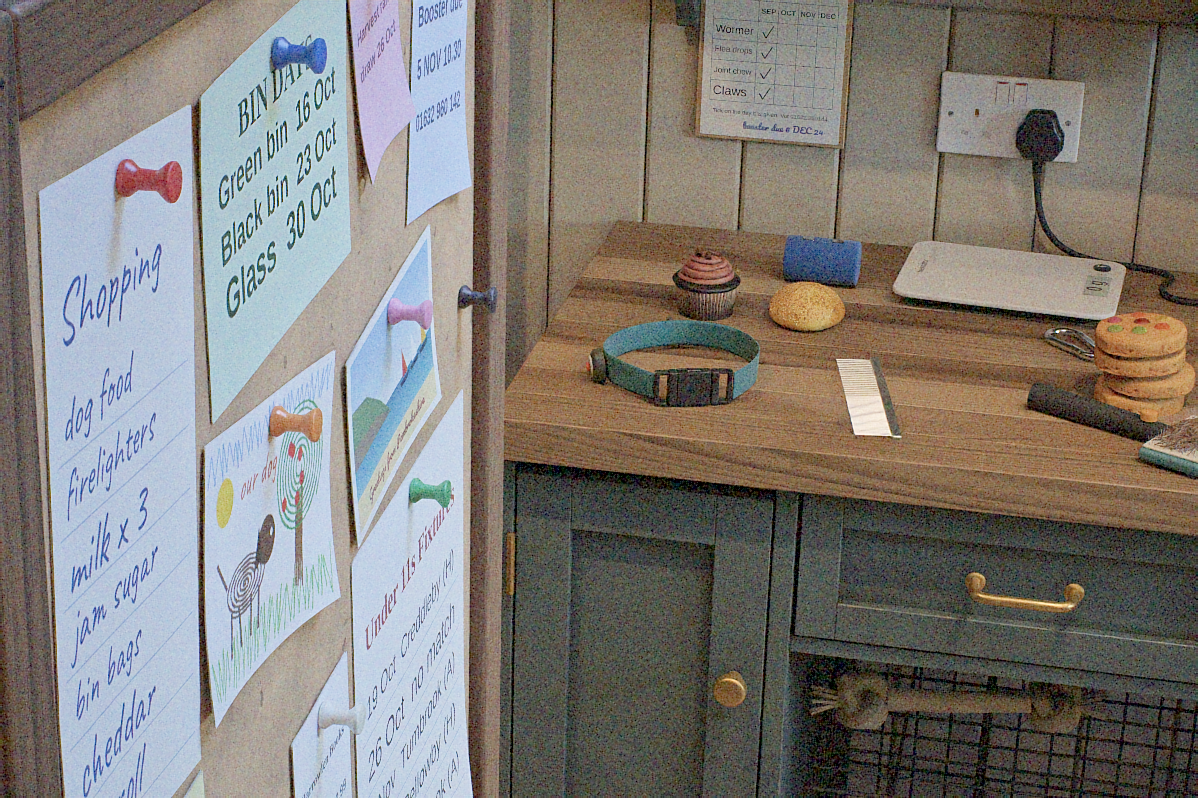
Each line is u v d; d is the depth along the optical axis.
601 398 2.220
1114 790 2.793
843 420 2.189
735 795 2.288
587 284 2.499
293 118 0.728
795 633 2.214
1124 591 2.145
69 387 0.584
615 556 2.235
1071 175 2.580
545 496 2.215
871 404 2.220
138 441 0.631
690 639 2.250
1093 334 2.407
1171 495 2.070
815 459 2.125
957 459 2.116
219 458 0.692
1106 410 2.176
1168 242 2.585
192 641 0.688
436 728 0.989
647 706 2.285
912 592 2.187
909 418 2.197
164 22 0.599
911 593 2.188
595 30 2.629
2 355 0.527
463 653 1.023
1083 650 2.162
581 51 2.640
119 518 0.624
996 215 2.613
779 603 2.206
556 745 2.308
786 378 2.278
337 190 0.780
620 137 2.667
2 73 0.509
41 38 0.530
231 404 0.702
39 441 0.571
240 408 0.711
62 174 0.568
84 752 0.615
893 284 2.473
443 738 1.002
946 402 2.234
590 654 2.277
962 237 2.629
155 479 0.646
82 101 0.575
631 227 2.672
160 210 0.630
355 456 0.828
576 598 2.259
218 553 0.700
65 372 0.580
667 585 2.235
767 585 2.202
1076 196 2.588
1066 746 2.824
